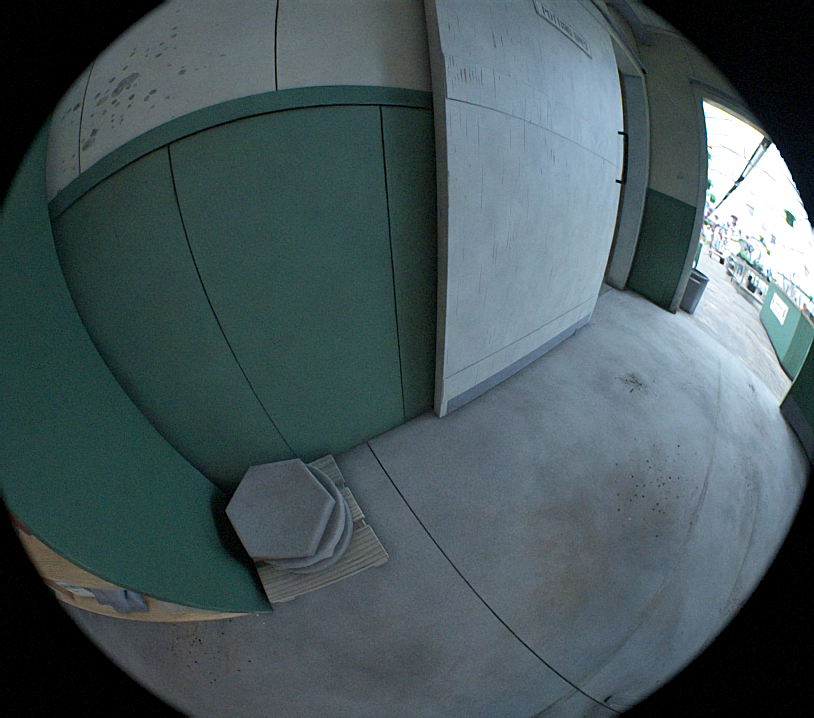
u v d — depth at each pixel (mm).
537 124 481
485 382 1017
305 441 759
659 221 1359
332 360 659
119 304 300
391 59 304
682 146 744
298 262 485
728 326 1357
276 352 562
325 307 572
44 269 110
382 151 436
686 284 1333
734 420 621
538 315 984
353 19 202
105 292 268
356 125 379
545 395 1032
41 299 111
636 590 328
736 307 1768
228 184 330
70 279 195
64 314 180
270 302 496
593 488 673
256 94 248
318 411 724
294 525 483
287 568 468
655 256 1543
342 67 284
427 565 573
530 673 234
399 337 739
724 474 453
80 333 229
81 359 224
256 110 269
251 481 565
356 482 797
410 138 443
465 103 382
